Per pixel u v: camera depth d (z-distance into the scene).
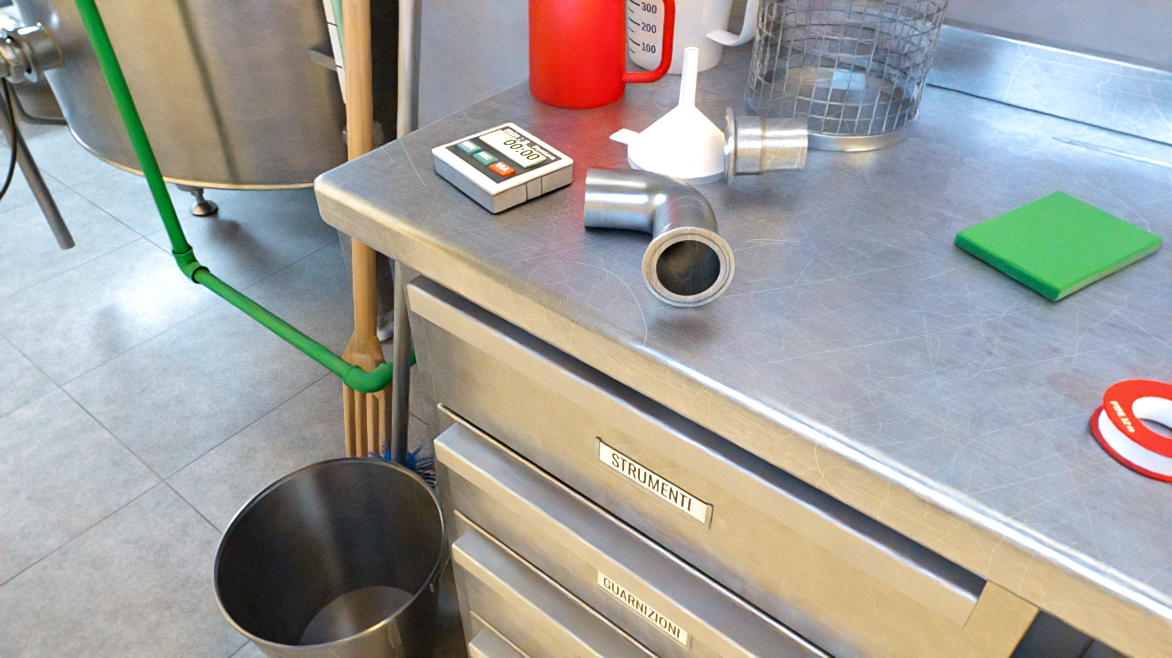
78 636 1.273
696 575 0.558
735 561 0.520
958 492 0.357
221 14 1.287
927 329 0.442
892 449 0.376
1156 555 0.333
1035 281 0.465
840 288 0.471
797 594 0.496
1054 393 0.404
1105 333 0.440
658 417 0.459
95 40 1.178
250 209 2.241
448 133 0.622
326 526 1.247
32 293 1.945
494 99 0.670
